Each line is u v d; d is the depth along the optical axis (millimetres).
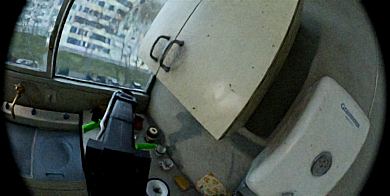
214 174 476
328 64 226
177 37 348
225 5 248
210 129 236
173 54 345
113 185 96
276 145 241
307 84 293
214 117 234
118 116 178
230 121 212
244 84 204
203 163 522
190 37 310
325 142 127
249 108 254
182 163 603
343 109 103
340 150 88
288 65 347
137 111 852
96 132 464
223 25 247
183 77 303
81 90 454
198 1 317
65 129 349
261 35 188
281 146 212
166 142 705
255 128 407
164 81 353
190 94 281
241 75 210
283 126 307
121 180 112
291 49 338
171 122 696
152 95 866
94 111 302
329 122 129
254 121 414
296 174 156
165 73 355
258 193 202
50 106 286
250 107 257
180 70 314
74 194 212
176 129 663
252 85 195
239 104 206
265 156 258
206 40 273
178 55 329
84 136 385
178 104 678
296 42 321
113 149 103
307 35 283
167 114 728
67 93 380
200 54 279
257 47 193
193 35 304
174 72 329
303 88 303
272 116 372
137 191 105
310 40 276
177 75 319
